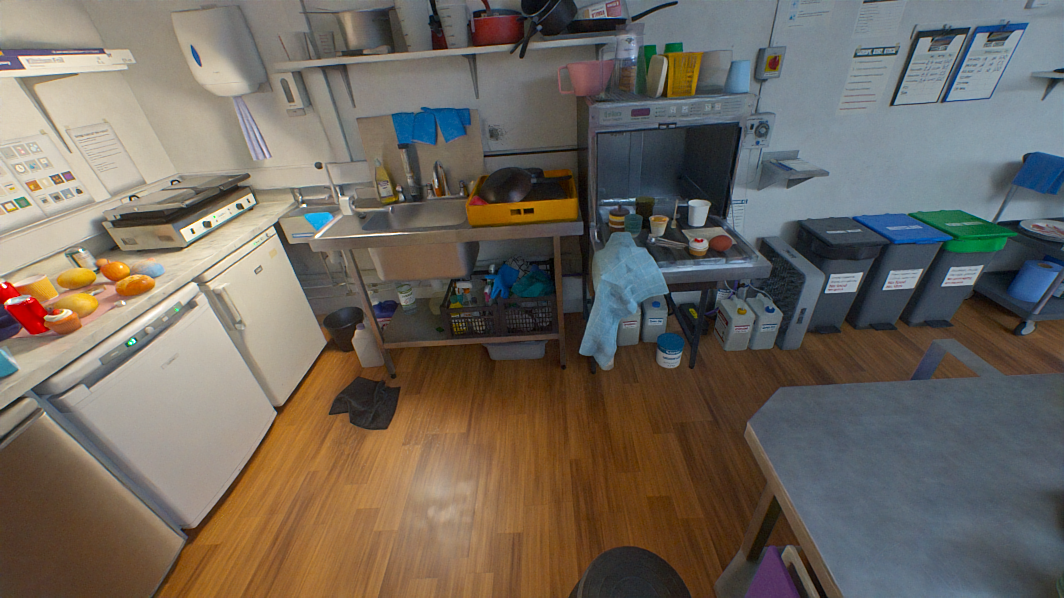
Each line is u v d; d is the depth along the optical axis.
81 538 1.199
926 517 0.637
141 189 1.987
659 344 2.187
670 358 2.188
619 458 1.777
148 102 2.043
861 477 0.700
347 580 1.437
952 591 0.554
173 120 2.089
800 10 1.844
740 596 1.108
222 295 1.784
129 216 1.765
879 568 0.583
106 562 1.260
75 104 1.771
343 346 2.525
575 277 2.555
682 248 1.462
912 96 2.019
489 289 2.065
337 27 1.873
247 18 1.853
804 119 2.098
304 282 2.625
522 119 2.093
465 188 2.162
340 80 1.992
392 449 1.900
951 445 0.739
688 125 1.513
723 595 1.113
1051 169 1.966
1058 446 0.724
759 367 2.191
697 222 1.619
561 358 2.235
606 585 1.012
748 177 2.262
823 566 0.598
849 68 1.972
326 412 2.128
